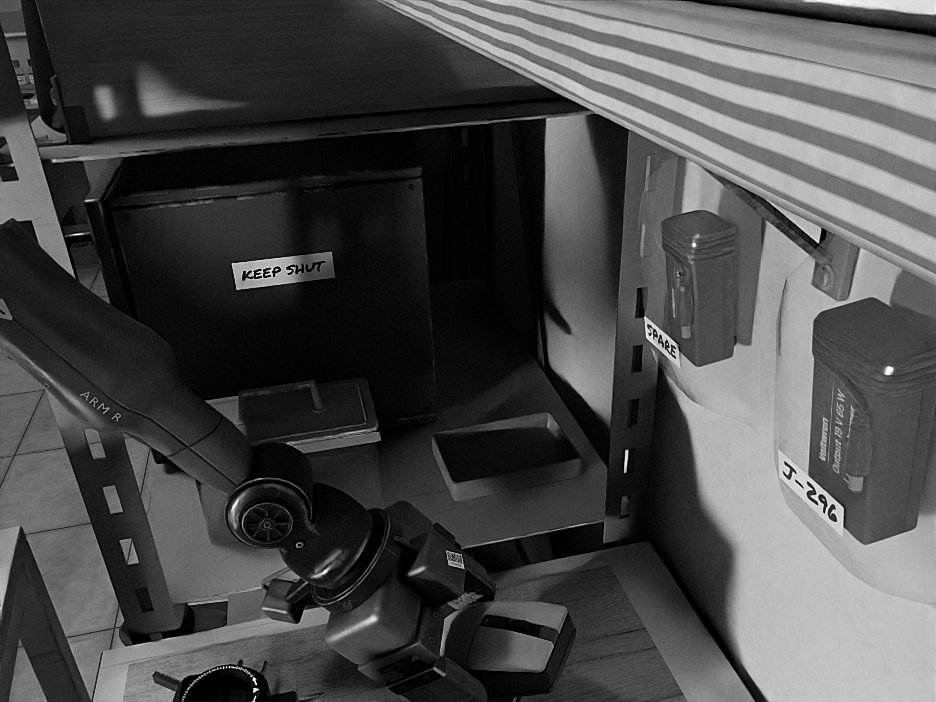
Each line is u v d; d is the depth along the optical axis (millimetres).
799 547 493
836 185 75
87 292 408
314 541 462
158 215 672
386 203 714
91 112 493
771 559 527
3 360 2919
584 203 768
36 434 2468
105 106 493
